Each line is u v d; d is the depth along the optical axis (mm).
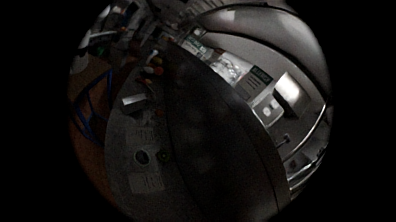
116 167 81
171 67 536
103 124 458
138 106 272
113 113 177
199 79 266
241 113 148
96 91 476
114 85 883
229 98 175
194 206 114
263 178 69
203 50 665
